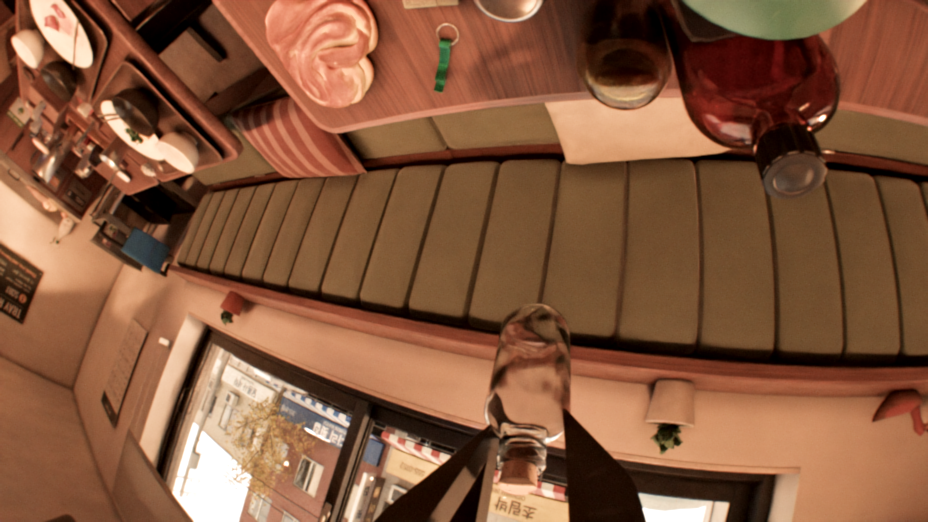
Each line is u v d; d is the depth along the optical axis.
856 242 0.419
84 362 1.880
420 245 0.847
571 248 0.680
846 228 0.439
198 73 1.452
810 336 0.425
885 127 0.362
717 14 0.085
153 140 0.670
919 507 0.195
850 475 0.335
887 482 0.276
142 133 0.553
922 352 0.285
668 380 0.526
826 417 0.417
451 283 0.763
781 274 0.486
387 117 0.460
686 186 0.623
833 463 0.368
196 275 1.261
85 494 0.893
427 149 0.927
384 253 0.871
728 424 0.511
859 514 0.283
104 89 0.498
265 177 1.343
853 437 0.366
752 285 0.503
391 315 0.839
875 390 0.342
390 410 0.978
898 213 0.375
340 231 0.984
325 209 1.038
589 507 0.076
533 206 0.749
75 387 1.791
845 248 0.433
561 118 0.608
